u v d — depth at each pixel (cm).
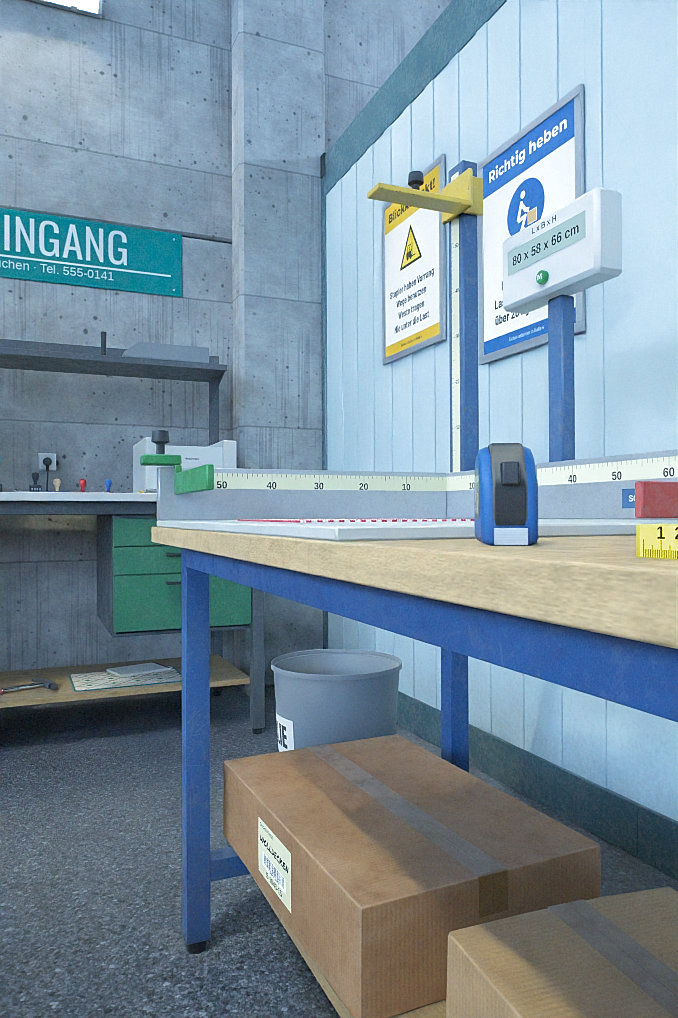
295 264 352.4
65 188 326.8
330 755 145.6
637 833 173.0
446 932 94.5
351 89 382.5
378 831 110.8
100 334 332.2
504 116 222.4
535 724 209.2
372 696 176.3
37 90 322.6
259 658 273.1
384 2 390.5
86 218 330.6
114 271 334.2
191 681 136.1
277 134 349.4
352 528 58.2
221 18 355.5
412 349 271.9
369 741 154.5
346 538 58.0
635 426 174.7
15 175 318.8
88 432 329.8
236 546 84.1
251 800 127.0
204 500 138.3
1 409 315.8
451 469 162.2
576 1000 64.7
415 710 271.6
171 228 345.1
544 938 74.1
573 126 192.3
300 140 353.9
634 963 70.0
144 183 340.4
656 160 168.8
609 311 182.5
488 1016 67.4
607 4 183.0
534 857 102.0
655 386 169.2
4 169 317.1
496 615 46.0
